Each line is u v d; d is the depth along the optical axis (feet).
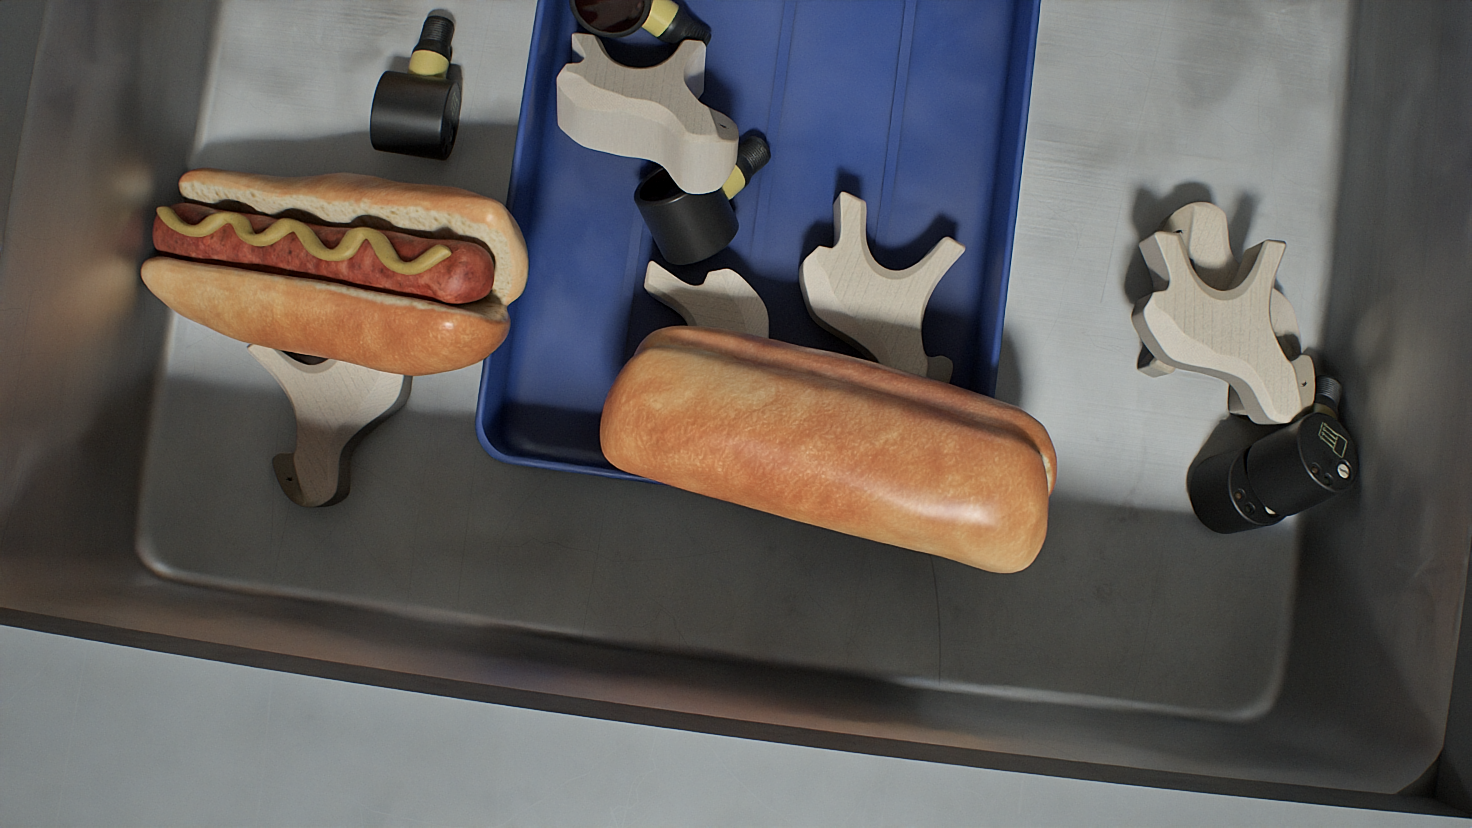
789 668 1.955
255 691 1.382
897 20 1.981
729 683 1.763
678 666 1.860
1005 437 1.660
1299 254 1.980
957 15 1.981
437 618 1.961
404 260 1.695
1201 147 1.985
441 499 1.971
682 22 1.930
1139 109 1.987
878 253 1.967
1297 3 1.991
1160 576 1.966
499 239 1.708
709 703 1.578
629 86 1.844
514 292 1.766
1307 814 1.376
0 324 1.522
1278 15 1.991
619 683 1.637
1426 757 1.505
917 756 1.404
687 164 1.801
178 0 1.862
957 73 1.979
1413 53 1.778
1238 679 1.962
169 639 1.470
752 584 1.967
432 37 1.948
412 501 1.971
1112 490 1.970
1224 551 1.967
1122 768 1.476
